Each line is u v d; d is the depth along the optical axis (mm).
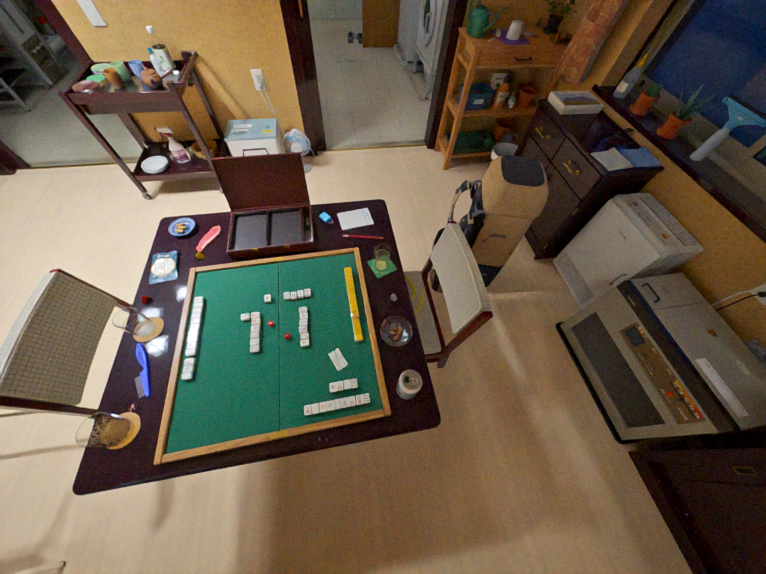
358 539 1129
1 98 2682
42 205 1992
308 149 2360
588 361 1476
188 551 1089
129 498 1165
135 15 1557
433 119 2328
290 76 1916
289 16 1656
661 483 1213
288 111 2098
